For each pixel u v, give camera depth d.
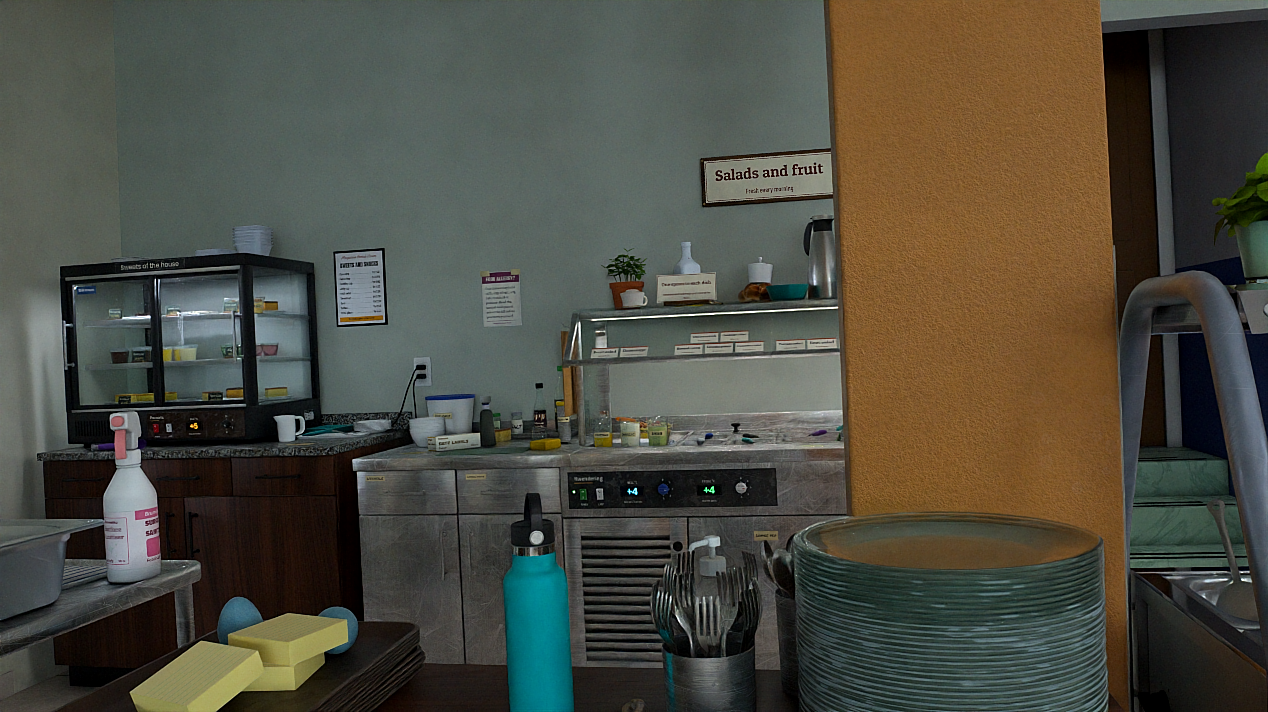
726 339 3.167
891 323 1.305
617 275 3.853
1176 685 1.309
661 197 3.816
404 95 4.008
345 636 1.242
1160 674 1.374
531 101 3.908
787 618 1.212
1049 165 1.265
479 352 3.964
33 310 3.761
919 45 1.293
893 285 1.304
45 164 3.848
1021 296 1.274
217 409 3.561
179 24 4.198
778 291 3.347
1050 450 1.270
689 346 3.173
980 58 1.279
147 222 4.239
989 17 1.276
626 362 3.176
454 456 3.215
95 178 4.123
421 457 3.228
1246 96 3.753
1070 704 0.847
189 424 3.578
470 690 1.290
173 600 3.479
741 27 3.749
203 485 3.449
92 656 3.547
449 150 3.975
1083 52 1.255
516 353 3.935
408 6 4.000
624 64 3.836
